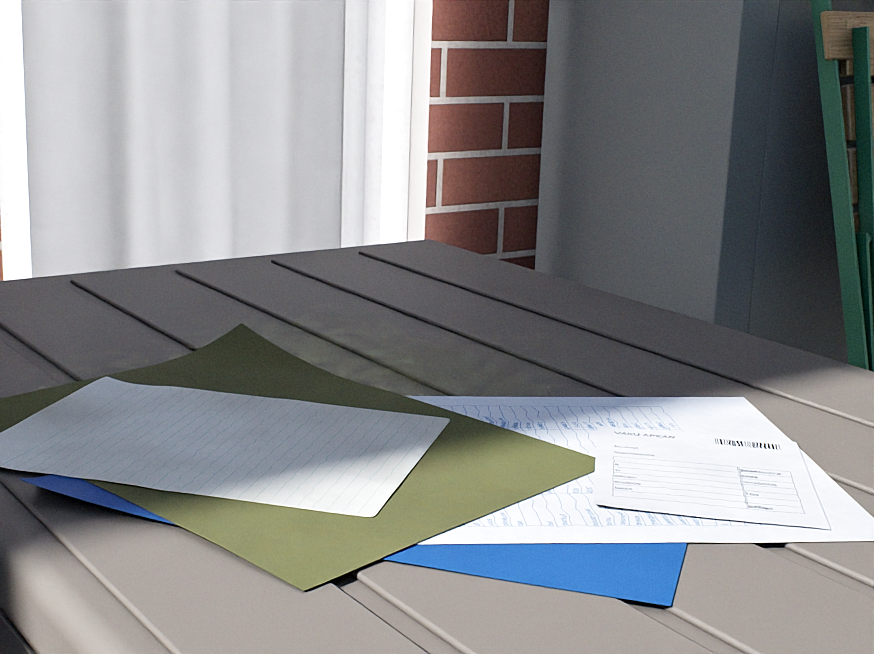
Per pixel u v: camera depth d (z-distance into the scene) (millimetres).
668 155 1507
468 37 1585
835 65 1381
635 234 1567
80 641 491
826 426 742
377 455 661
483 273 1110
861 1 1506
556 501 613
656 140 1520
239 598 509
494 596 518
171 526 573
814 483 651
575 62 1618
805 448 704
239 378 785
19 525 575
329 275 1081
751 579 542
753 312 1517
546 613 506
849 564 560
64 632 503
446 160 1608
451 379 805
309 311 959
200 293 1002
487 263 1151
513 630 491
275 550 548
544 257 1710
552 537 573
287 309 963
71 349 839
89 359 818
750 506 617
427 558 548
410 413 731
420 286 1053
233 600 507
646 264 1558
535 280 1091
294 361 817
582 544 569
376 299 1005
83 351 835
